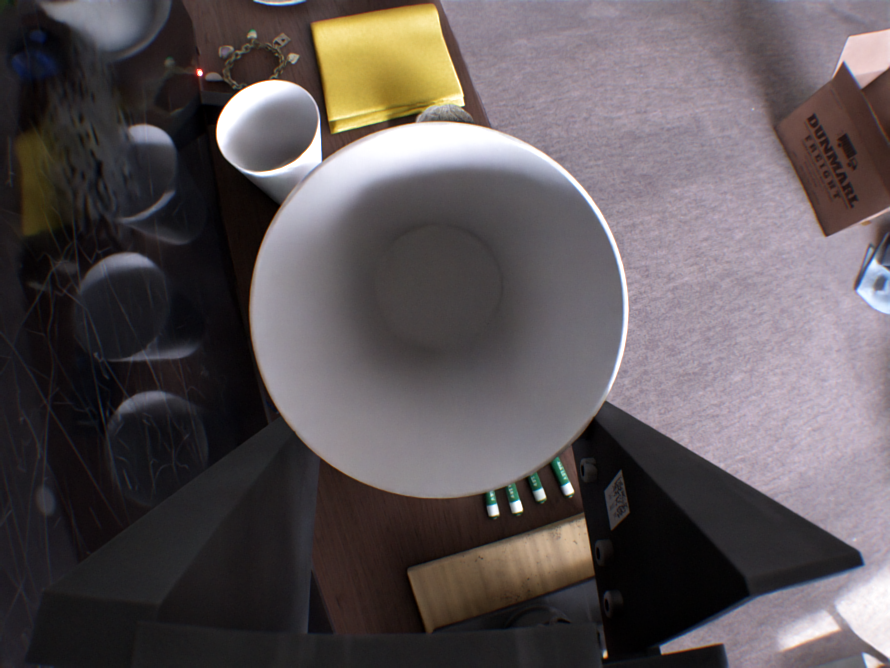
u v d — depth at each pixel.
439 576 0.475
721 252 1.489
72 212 0.195
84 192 0.209
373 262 0.226
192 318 0.318
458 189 0.173
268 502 0.103
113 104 0.253
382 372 0.196
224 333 0.378
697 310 1.456
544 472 0.514
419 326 0.242
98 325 0.199
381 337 0.224
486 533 0.501
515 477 0.130
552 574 0.481
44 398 0.149
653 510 0.089
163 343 0.264
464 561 0.478
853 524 1.388
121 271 0.233
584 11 1.595
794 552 0.061
